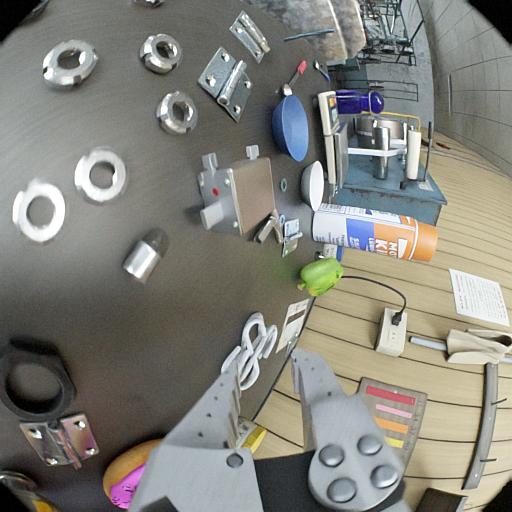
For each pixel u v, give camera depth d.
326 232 0.349
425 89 3.092
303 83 0.216
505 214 0.547
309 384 0.068
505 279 0.338
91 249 0.071
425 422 0.230
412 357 0.363
